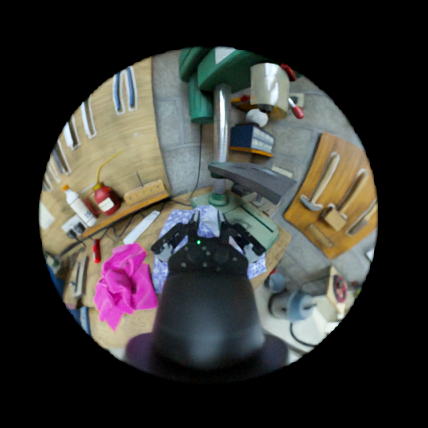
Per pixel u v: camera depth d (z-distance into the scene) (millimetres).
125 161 182
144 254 195
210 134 322
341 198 127
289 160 338
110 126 80
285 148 320
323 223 247
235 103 213
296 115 59
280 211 539
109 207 169
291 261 526
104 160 130
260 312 483
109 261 135
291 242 508
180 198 417
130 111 87
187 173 406
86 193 127
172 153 304
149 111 120
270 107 55
